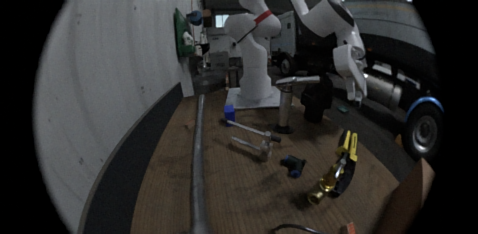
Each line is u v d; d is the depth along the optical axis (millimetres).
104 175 83
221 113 448
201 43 1533
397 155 559
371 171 132
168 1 444
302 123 349
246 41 416
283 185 181
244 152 267
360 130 1362
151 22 333
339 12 139
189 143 303
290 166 216
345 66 157
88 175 66
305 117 355
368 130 1299
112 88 177
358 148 206
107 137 150
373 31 830
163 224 110
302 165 197
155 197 154
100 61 120
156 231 94
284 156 243
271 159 240
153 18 340
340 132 280
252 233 111
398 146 656
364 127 1399
